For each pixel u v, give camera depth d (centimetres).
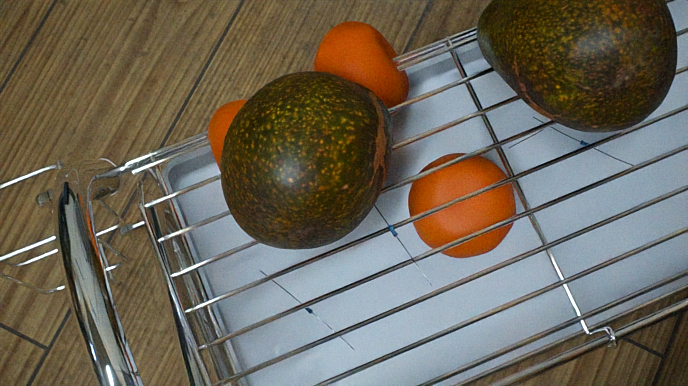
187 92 69.7
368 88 41.9
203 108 69.4
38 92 69.6
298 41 70.9
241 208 35.3
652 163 42.3
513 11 38.3
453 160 42.1
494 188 41.9
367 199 35.8
